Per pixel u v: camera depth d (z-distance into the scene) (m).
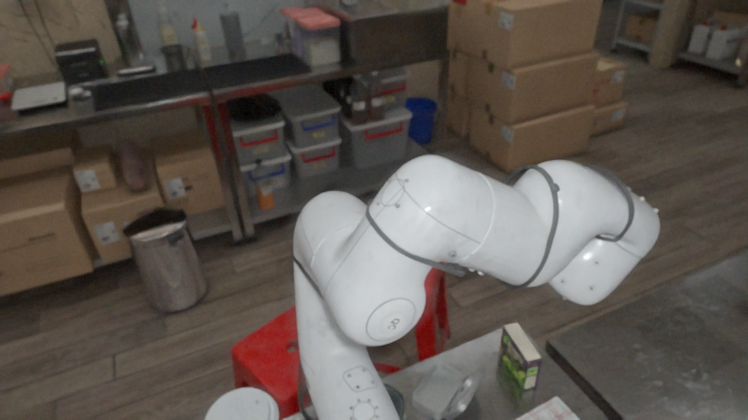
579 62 2.852
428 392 0.845
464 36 3.133
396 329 0.392
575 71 2.873
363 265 0.377
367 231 0.380
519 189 0.439
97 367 1.916
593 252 0.479
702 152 3.139
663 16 4.286
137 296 2.238
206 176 2.437
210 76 2.240
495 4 2.665
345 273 0.388
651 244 0.478
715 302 0.991
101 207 2.105
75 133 2.517
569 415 0.795
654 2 4.404
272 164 2.576
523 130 2.874
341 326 0.392
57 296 2.259
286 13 2.639
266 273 2.335
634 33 4.725
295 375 1.307
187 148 2.475
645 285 2.171
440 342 1.952
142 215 2.036
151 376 1.871
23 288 2.088
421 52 2.408
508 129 2.880
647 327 0.944
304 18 2.334
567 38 2.787
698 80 4.167
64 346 2.010
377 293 0.375
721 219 2.548
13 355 1.981
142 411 1.748
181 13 2.629
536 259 0.421
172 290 2.075
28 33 2.399
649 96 3.923
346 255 0.393
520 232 0.402
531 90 2.798
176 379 1.855
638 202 0.460
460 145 3.348
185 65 2.340
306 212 0.471
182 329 2.061
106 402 1.784
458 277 2.261
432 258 0.379
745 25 4.156
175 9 2.608
